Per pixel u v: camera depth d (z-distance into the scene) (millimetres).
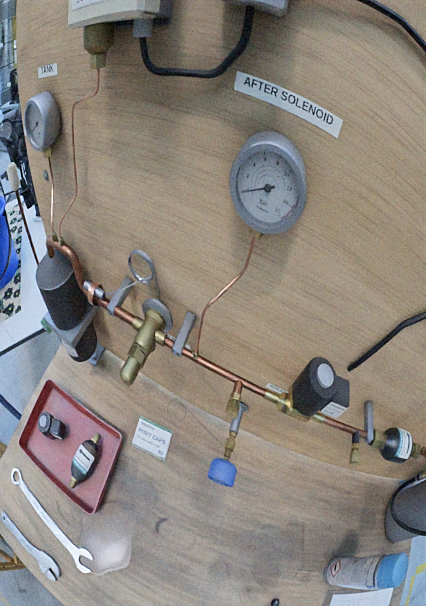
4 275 773
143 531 366
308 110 142
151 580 306
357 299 209
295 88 137
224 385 409
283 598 293
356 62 104
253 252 235
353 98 120
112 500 389
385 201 147
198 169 207
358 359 247
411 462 343
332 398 217
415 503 287
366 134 129
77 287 357
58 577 245
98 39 128
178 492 429
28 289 818
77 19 108
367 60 98
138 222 274
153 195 243
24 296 795
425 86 79
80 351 422
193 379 442
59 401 475
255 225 182
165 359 442
